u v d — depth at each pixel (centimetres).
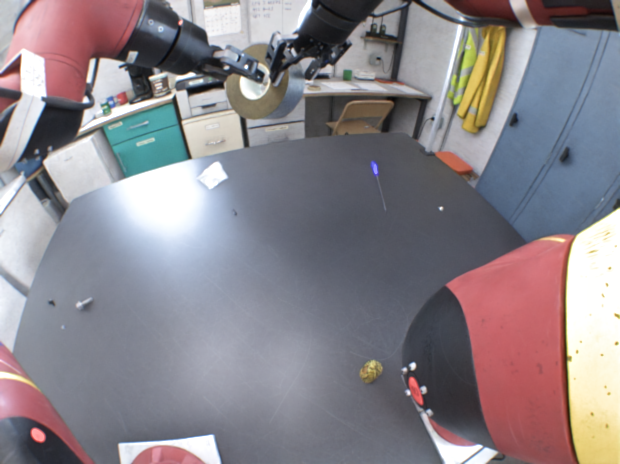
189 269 57.7
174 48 18.6
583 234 5.8
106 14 9.6
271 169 89.4
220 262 59.7
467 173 153.3
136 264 57.4
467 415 8.2
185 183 83.0
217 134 147.4
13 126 5.9
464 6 15.3
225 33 132.2
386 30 165.4
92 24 9.0
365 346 47.5
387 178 88.9
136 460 25.8
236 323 49.3
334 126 190.8
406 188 85.3
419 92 175.5
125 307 48.5
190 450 30.3
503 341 7.1
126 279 53.8
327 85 162.6
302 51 27.1
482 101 120.4
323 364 44.7
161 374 39.8
